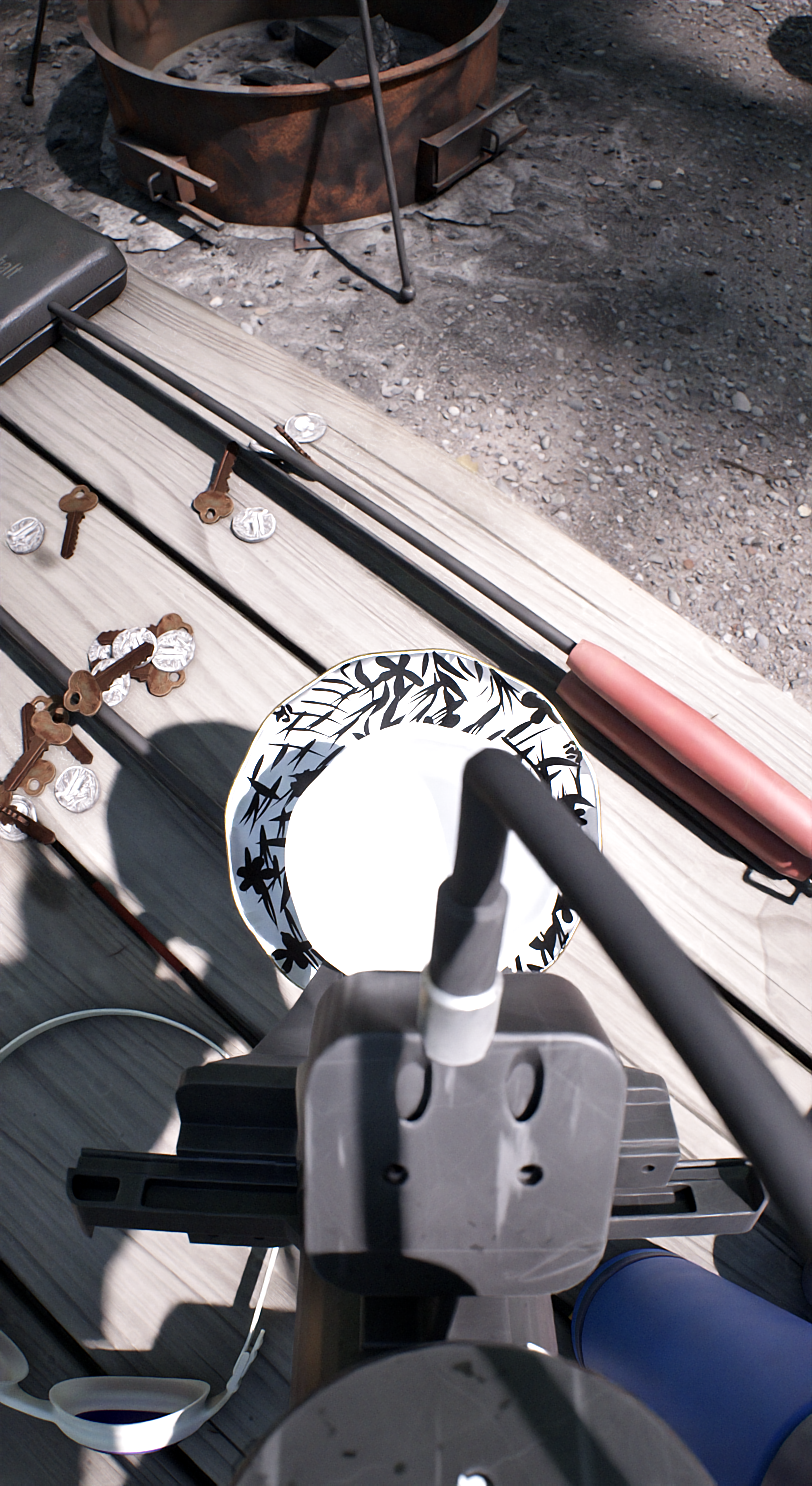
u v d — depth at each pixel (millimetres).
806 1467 163
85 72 1937
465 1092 124
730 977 422
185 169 1548
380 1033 122
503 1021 126
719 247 1659
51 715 472
